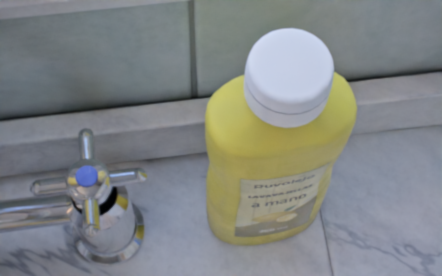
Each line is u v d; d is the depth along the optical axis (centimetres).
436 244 57.5
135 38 47.2
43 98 52.5
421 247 57.3
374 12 48.4
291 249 56.9
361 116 57.6
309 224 56.4
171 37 47.7
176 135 55.9
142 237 56.3
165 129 54.7
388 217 58.2
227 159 41.7
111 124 54.1
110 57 48.8
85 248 55.6
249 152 40.4
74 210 49.3
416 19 49.9
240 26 47.6
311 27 49.0
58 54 47.6
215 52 50.1
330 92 40.8
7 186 58.2
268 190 45.8
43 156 55.9
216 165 43.6
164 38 47.6
